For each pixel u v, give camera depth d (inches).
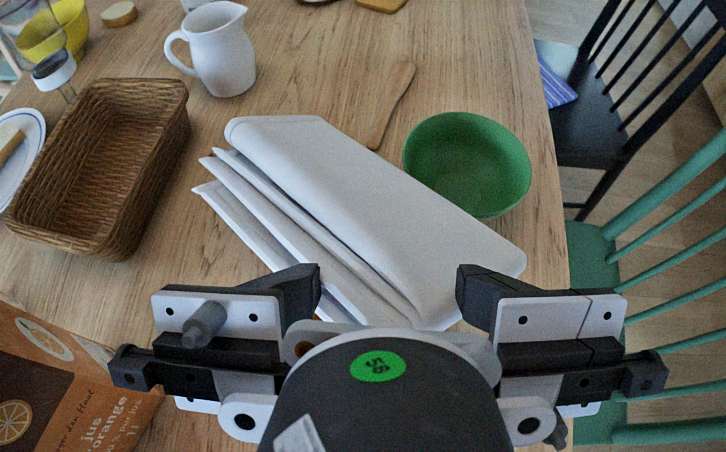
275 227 8.42
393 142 15.24
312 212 8.89
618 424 19.98
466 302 6.50
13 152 15.04
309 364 3.15
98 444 7.92
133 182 11.53
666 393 16.85
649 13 76.58
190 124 15.78
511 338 4.32
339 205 8.54
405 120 15.82
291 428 2.34
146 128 15.32
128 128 15.36
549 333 4.29
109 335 11.37
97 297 11.99
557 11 72.24
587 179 50.76
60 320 11.49
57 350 7.01
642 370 3.83
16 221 10.86
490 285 6.03
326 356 3.12
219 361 4.19
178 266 12.64
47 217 12.70
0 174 14.39
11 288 11.94
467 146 13.99
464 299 6.56
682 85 23.24
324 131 12.59
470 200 13.72
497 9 20.37
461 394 2.63
